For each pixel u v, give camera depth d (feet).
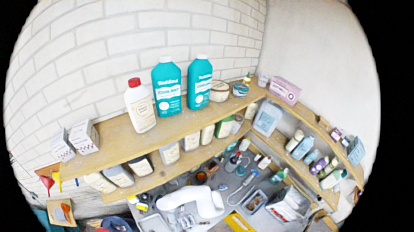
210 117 1.533
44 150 0.732
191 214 2.213
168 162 1.962
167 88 1.264
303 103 1.975
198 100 1.544
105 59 1.023
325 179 1.082
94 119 1.283
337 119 1.145
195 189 1.479
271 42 2.193
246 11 1.618
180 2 1.073
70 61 0.734
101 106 1.265
